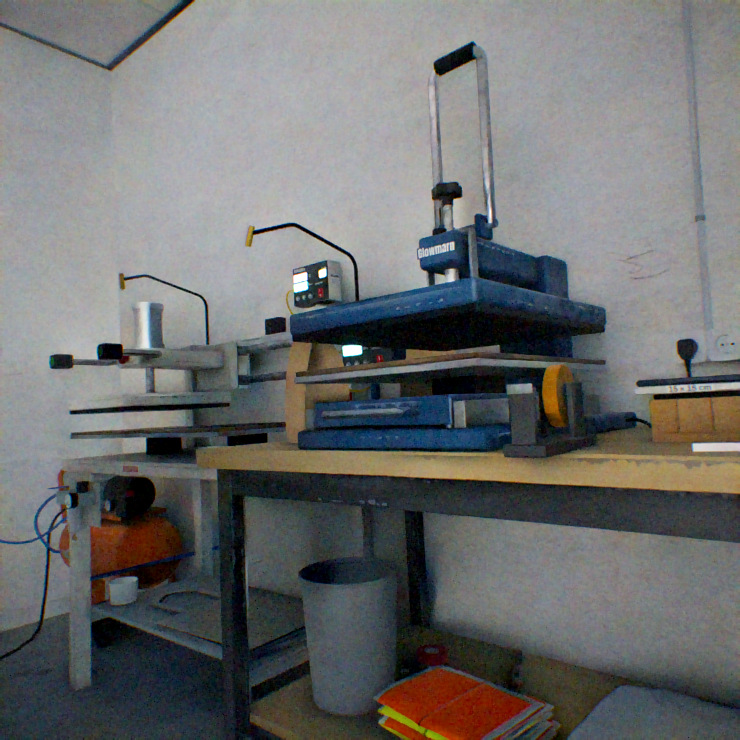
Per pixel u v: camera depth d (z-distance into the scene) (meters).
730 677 1.340
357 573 1.481
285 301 2.316
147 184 2.998
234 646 1.292
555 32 1.620
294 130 2.294
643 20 1.476
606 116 1.528
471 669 1.465
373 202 2.030
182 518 2.758
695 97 1.399
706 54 1.387
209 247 2.649
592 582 1.534
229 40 2.566
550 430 0.885
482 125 1.223
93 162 3.138
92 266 3.088
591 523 0.801
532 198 1.654
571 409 0.850
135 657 2.281
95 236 3.112
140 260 3.036
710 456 0.678
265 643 1.630
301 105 2.269
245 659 1.311
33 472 2.811
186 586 2.250
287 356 2.304
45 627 2.682
